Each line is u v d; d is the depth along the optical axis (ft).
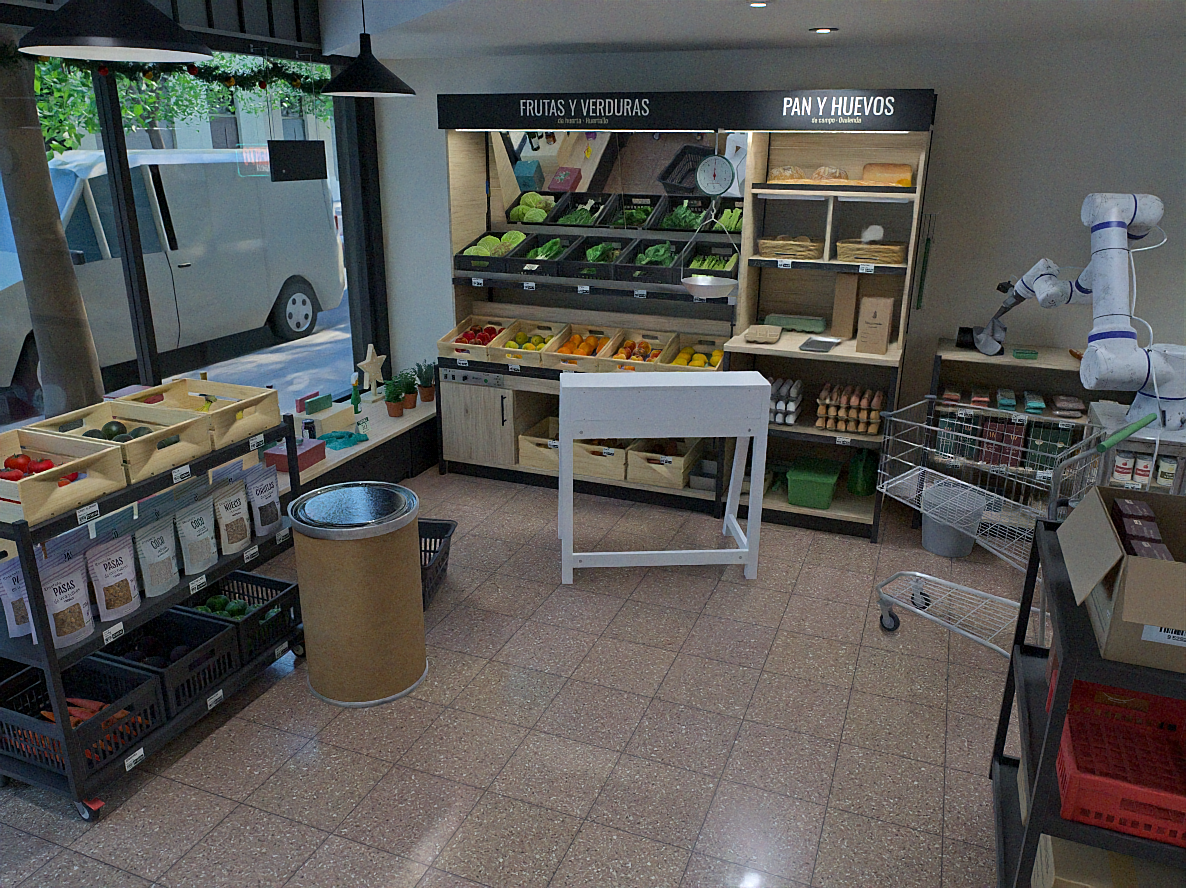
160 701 8.762
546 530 14.378
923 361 15.093
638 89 15.490
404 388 16.575
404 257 18.229
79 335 17.984
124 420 9.380
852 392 14.195
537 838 8.042
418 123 17.221
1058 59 13.122
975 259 14.329
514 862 7.773
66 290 17.652
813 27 11.799
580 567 13.145
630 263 15.571
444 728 9.531
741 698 10.088
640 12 10.551
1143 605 5.324
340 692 9.836
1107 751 6.550
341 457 14.481
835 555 13.596
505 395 15.694
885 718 9.759
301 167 15.432
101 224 22.341
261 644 10.082
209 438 8.921
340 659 9.692
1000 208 13.981
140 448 8.150
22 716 8.073
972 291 14.487
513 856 7.838
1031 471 13.674
